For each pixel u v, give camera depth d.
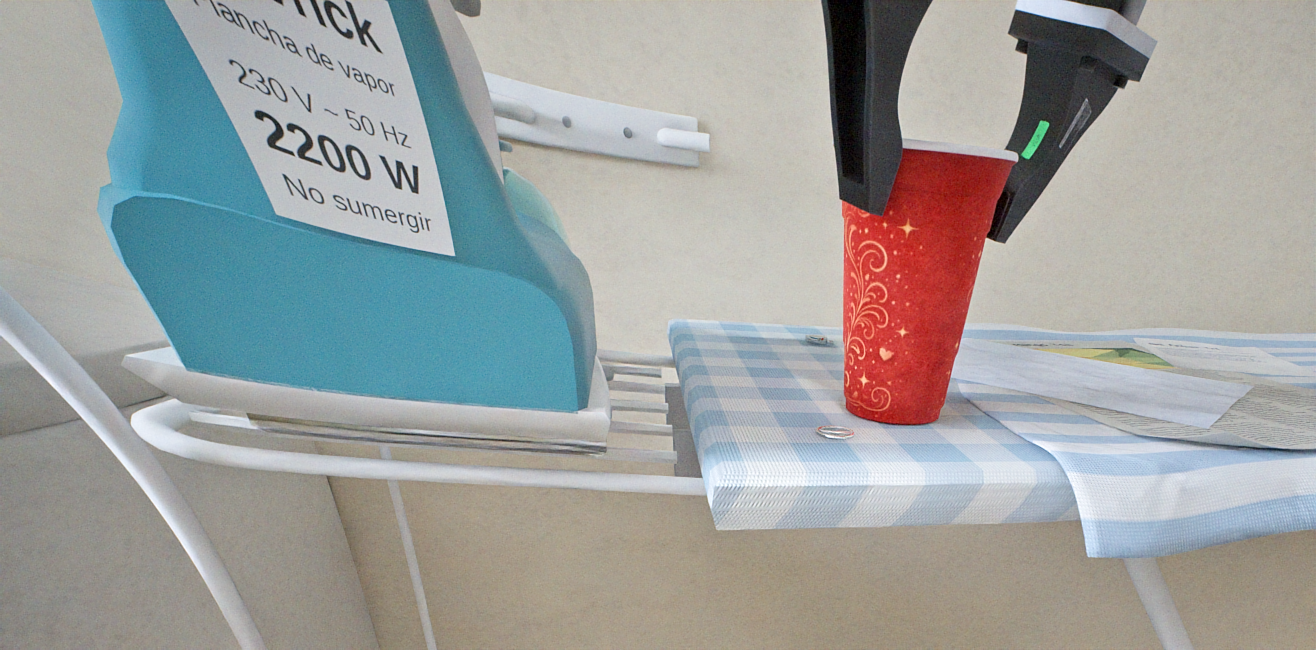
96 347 0.430
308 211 0.231
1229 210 0.685
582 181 0.563
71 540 0.387
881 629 0.836
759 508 0.287
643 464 0.680
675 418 0.488
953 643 0.870
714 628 0.786
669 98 0.551
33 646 0.368
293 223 0.233
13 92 0.522
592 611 0.744
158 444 0.289
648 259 0.597
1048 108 0.339
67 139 0.529
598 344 0.621
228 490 0.488
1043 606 0.872
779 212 0.601
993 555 0.818
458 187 0.234
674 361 0.497
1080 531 0.828
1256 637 0.978
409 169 0.230
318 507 0.598
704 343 0.500
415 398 0.259
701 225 0.593
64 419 0.398
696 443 0.345
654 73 0.543
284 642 0.532
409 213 0.234
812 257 0.623
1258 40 0.630
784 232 0.609
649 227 0.586
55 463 0.389
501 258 0.245
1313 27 0.638
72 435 0.399
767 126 0.571
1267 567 0.919
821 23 0.552
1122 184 0.651
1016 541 0.816
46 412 0.392
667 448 0.677
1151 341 0.638
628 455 0.356
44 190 0.537
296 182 0.228
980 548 0.810
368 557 0.669
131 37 0.218
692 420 0.368
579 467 0.668
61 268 0.552
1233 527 0.326
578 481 0.317
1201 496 0.320
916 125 0.593
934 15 0.565
